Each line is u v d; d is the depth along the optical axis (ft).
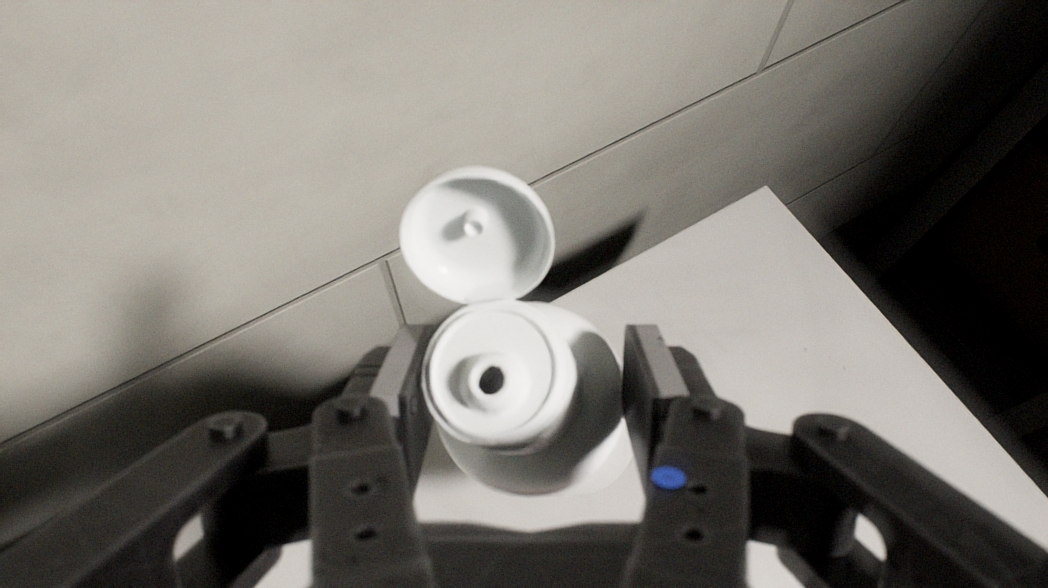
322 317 1.241
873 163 2.420
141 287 0.927
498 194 0.441
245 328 1.137
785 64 1.436
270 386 1.341
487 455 0.527
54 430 1.077
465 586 0.264
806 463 0.356
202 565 0.362
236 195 0.887
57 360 0.953
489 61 0.943
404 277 1.286
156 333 1.022
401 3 0.787
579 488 0.603
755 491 0.368
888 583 0.309
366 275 1.209
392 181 1.038
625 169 1.423
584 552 0.282
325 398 1.521
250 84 0.764
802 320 1.204
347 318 1.293
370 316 1.334
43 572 0.266
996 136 2.826
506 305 0.464
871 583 0.350
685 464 0.305
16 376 0.934
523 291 0.460
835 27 1.425
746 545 0.256
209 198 0.866
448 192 0.442
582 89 1.114
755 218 1.292
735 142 1.619
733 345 1.180
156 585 0.302
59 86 0.651
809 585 0.363
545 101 1.086
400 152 0.994
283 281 1.090
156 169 0.787
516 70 0.989
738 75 1.363
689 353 0.495
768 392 1.145
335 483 0.292
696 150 1.537
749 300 1.218
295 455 0.372
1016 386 3.410
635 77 1.170
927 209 3.292
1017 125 2.730
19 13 0.583
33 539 0.284
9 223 0.739
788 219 1.293
